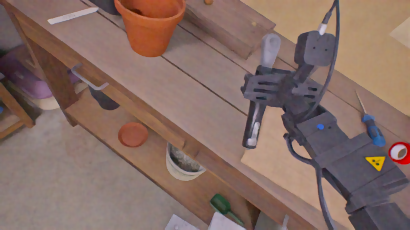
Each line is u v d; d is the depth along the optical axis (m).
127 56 0.541
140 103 0.503
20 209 1.002
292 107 0.331
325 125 0.275
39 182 1.077
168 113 0.486
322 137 0.268
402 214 0.216
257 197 0.565
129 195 1.154
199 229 1.158
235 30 0.712
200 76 0.572
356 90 0.732
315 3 0.662
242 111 0.548
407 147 0.563
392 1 0.564
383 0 0.573
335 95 0.690
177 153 0.994
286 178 0.475
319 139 0.268
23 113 1.094
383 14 0.592
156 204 1.166
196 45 0.633
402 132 0.679
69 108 1.110
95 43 0.536
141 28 0.463
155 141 1.140
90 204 1.086
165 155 1.115
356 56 0.697
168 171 1.076
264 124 0.539
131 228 1.079
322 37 0.298
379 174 0.225
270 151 0.501
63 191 1.084
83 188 1.114
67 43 0.514
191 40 0.638
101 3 0.583
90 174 1.157
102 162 1.204
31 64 1.098
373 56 0.671
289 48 0.756
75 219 1.038
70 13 0.567
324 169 0.281
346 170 0.239
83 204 1.078
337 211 0.466
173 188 1.040
